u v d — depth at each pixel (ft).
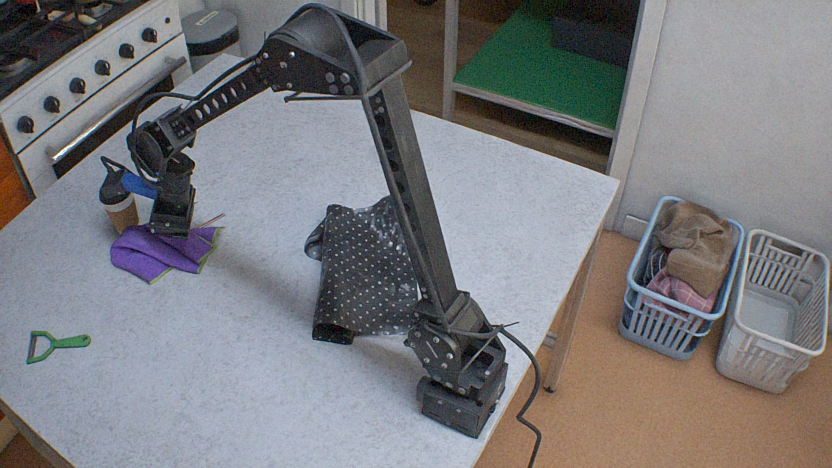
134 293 3.589
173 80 5.713
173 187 3.416
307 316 3.507
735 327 6.422
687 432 5.596
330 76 2.110
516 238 3.929
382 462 2.910
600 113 7.797
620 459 5.439
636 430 5.641
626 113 6.396
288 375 3.239
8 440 5.304
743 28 5.270
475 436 2.989
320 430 3.023
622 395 5.914
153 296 3.578
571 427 5.689
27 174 4.518
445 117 8.715
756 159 5.988
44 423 2.942
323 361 3.305
